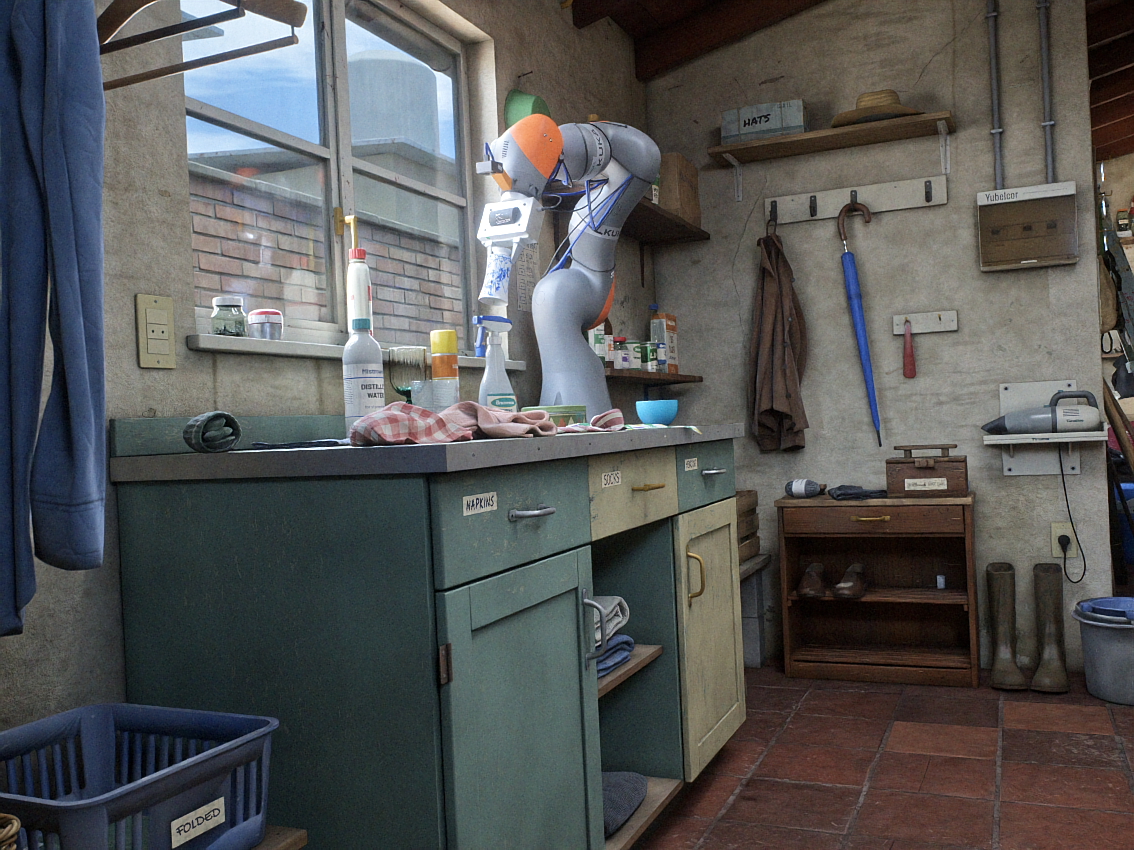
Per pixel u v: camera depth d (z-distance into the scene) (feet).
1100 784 8.098
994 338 11.730
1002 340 11.698
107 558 5.165
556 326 9.000
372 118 31.800
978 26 11.730
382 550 4.573
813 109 12.482
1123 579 16.660
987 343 11.761
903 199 12.029
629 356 11.191
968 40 11.775
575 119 11.078
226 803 4.127
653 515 7.087
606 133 8.591
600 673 6.760
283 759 4.815
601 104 11.817
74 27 2.976
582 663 5.850
